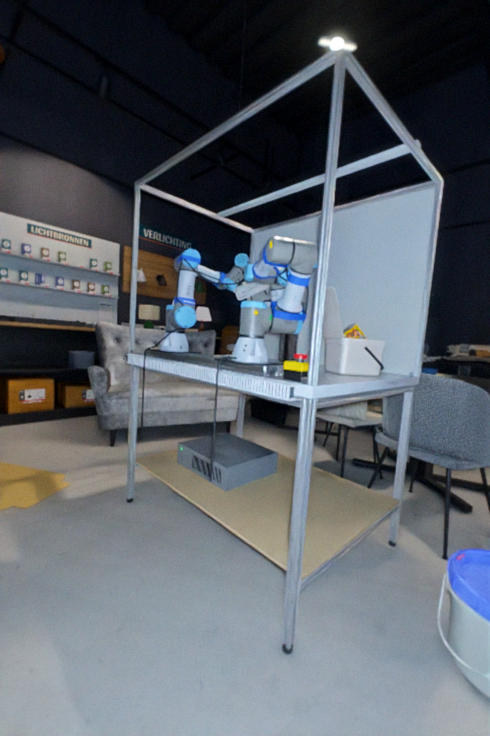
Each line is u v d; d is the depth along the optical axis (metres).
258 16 3.689
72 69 3.246
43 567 1.208
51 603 1.054
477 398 1.403
